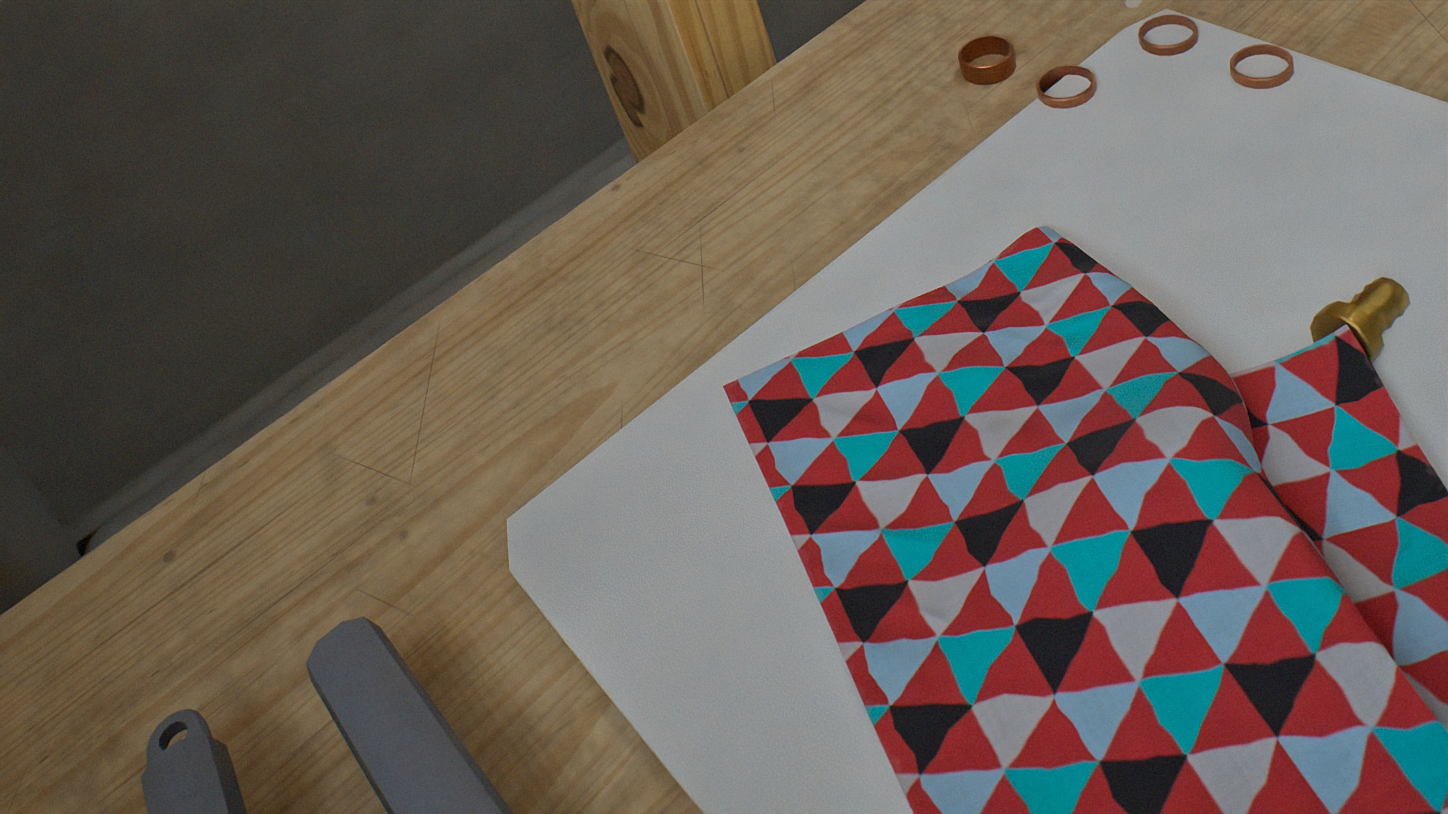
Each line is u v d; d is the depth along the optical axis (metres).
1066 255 0.374
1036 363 0.347
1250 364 0.339
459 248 1.662
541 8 1.644
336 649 0.311
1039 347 0.351
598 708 0.311
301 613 0.356
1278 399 0.326
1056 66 0.470
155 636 0.362
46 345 1.373
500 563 0.353
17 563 1.107
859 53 0.509
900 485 0.334
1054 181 0.415
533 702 0.316
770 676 0.302
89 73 1.329
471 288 0.452
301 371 1.577
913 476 0.335
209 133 1.423
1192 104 0.428
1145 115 0.429
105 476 1.450
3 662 0.367
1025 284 0.374
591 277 0.441
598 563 0.340
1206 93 0.430
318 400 0.425
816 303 0.398
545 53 1.665
